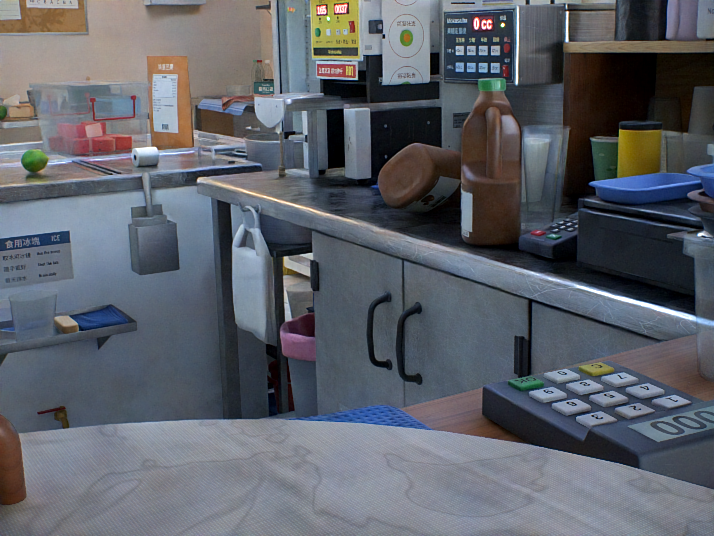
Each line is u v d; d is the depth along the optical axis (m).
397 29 2.200
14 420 2.381
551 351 1.392
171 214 2.495
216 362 2.640
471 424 0.670
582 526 0.331
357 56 2.195
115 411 2.514
